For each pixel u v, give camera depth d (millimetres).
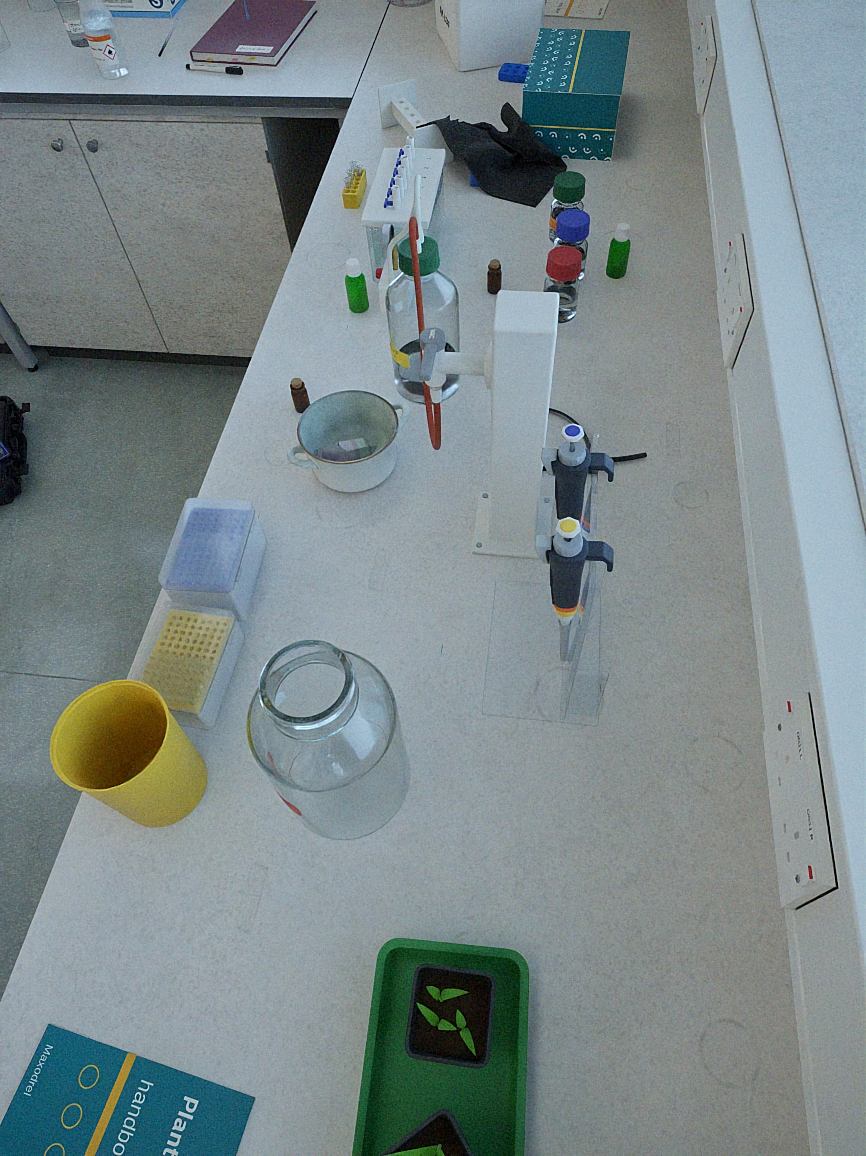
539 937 731
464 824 793
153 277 2204
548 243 1340
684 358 1163
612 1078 666
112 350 2555
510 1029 685
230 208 1988
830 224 894
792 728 605
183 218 2030
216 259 2124
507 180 1449
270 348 1221
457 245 1350
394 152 1306
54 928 756
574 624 917
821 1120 518
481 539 983
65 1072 685
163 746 698
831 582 632
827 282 836
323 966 726
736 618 911
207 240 2077
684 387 1129
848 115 1025
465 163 1413
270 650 917
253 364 1202
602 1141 642
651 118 1558
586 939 728
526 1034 662
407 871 770
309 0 1962
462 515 1016
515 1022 682
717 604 923
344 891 762
